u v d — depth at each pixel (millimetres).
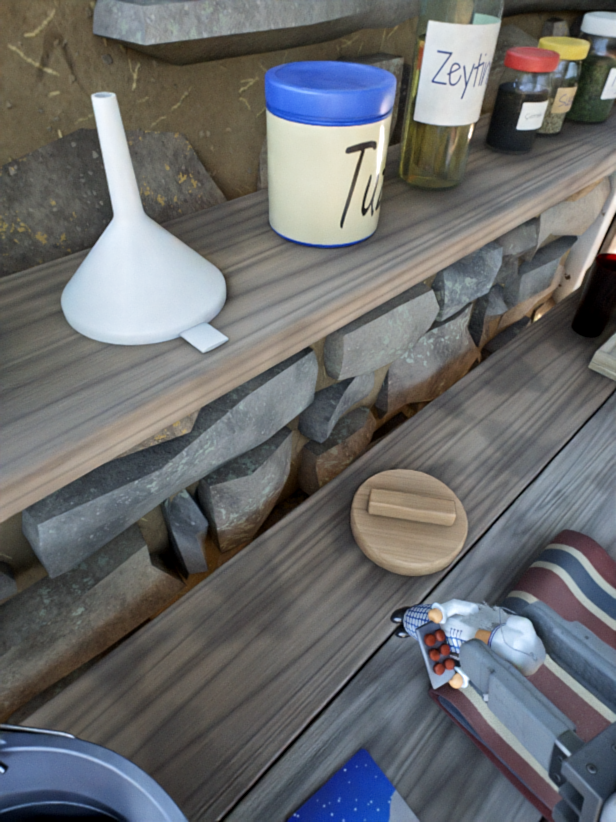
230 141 494
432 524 729
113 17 356
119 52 388
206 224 406
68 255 367
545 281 1225
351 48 537
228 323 313
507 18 691
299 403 774
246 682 604
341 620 659
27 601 606
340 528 756
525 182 485
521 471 841
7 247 380
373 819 514
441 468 841
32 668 622
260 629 649
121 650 627
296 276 354
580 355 1063
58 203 396
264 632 646
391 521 731
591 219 1235
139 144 431
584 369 1031
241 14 381
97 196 410
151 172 439
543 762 277
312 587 690
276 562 715
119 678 604
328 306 331
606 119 637
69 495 554
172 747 557
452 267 936
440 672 352
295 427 862
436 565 691
